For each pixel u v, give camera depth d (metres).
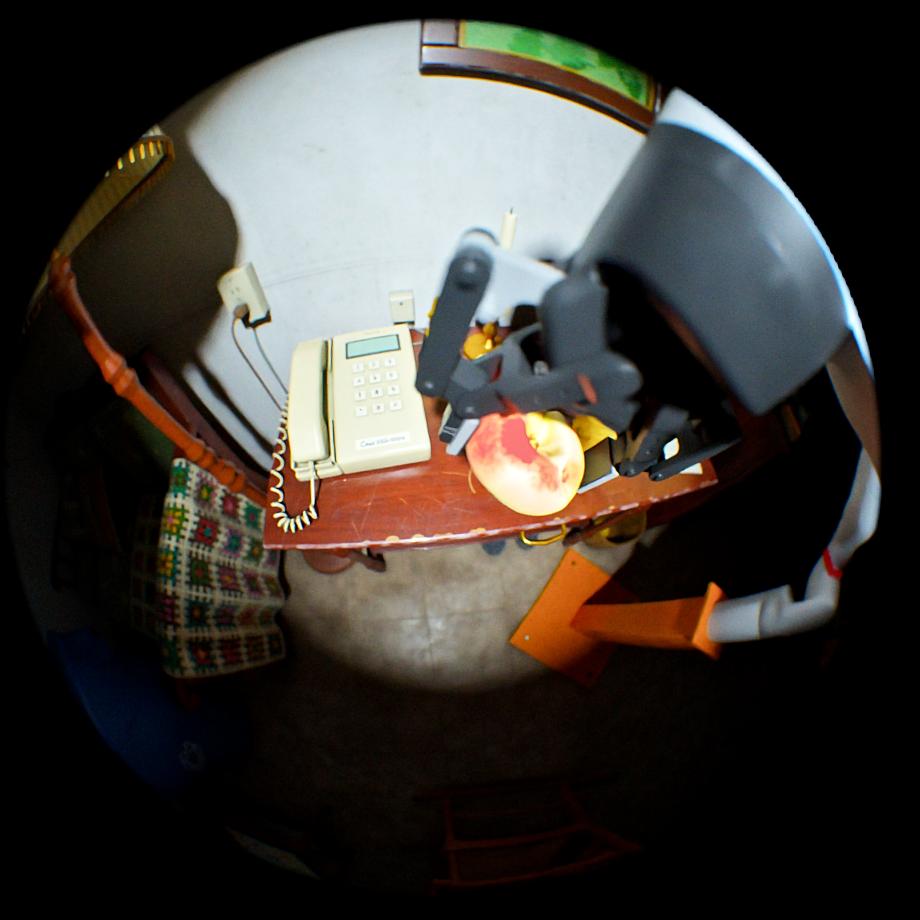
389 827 0.349
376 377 0.360
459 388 0.102
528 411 0.090
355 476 0.364
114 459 0.438
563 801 0.331
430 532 0.332
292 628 0.852
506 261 0.056
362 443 0.337
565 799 0.338
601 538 0.893
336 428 0.341
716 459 0.605
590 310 0.056
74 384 0.258
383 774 0.554
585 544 1.043
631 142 0.134
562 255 0.389
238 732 0.483
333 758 0.573
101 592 0.377
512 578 0.984
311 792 0.430
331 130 0.152
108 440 0.370
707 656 0.693
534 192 0.279
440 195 0.289
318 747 0.593
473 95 0.119
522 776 0.543
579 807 0.262
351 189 0.258
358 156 0.207
